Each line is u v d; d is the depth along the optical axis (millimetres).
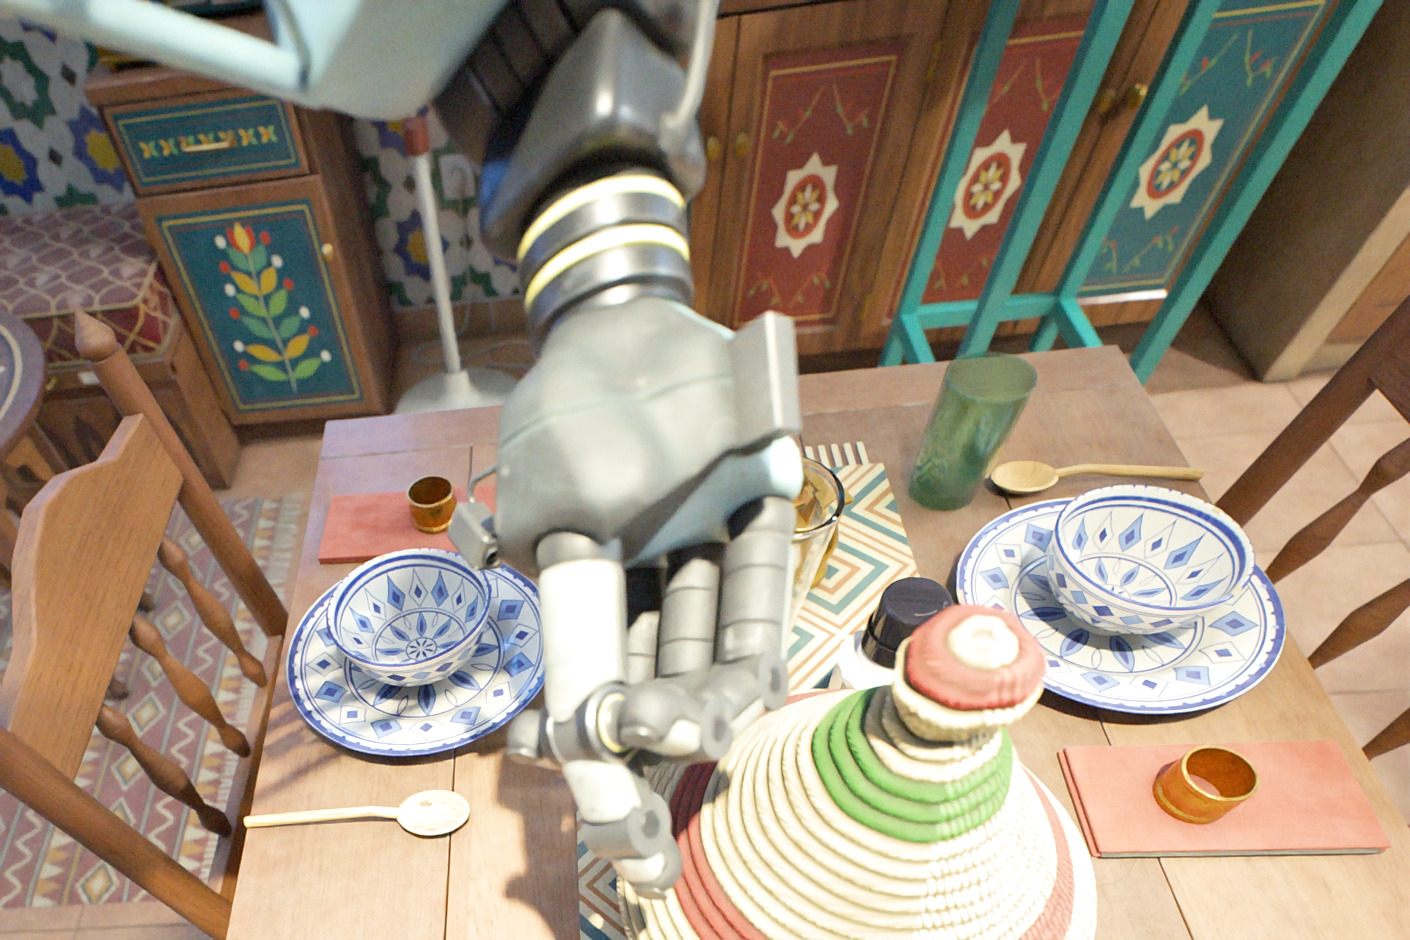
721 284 1724
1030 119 1480
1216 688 529
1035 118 1479
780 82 1433
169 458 656
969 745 284
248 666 778
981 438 647
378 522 710
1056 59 1406
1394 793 1301
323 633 636
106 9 171
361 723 589
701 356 222
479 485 733
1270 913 476
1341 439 1685
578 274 231
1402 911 468
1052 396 711
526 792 569
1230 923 475
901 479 681
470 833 558
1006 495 661
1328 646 624
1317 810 495
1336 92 1589
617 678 253
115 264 1659
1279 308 1734
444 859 549
